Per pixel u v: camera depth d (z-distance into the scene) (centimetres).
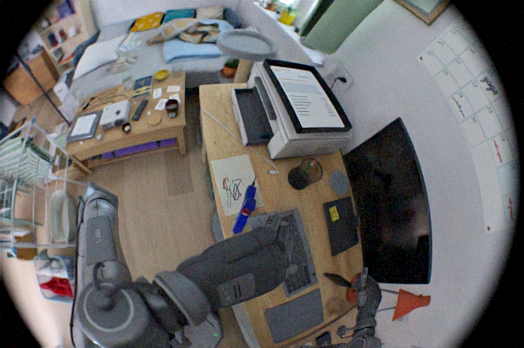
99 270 9.8
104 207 20.5
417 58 23.5
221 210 53.0
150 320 7.5
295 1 71.4
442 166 27.4
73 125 66.7
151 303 9.1
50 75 65.5
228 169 57.4
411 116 36.3
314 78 62.3
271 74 53.5
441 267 23.5
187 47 101.2
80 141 68.9
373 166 45.4
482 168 11.5
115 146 88.5
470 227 15.1
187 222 117.1
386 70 39.1
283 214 56.1
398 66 33.1
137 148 103.1
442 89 19.7
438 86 20.7
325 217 60.6
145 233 105.6
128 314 6.6
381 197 42.9
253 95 68.3
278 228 23.3
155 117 86.7
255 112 65.6
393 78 37.8
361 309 27.8
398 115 41.9
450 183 24.5
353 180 54.8
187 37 102.3
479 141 11.5
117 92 85.8
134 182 113.7
